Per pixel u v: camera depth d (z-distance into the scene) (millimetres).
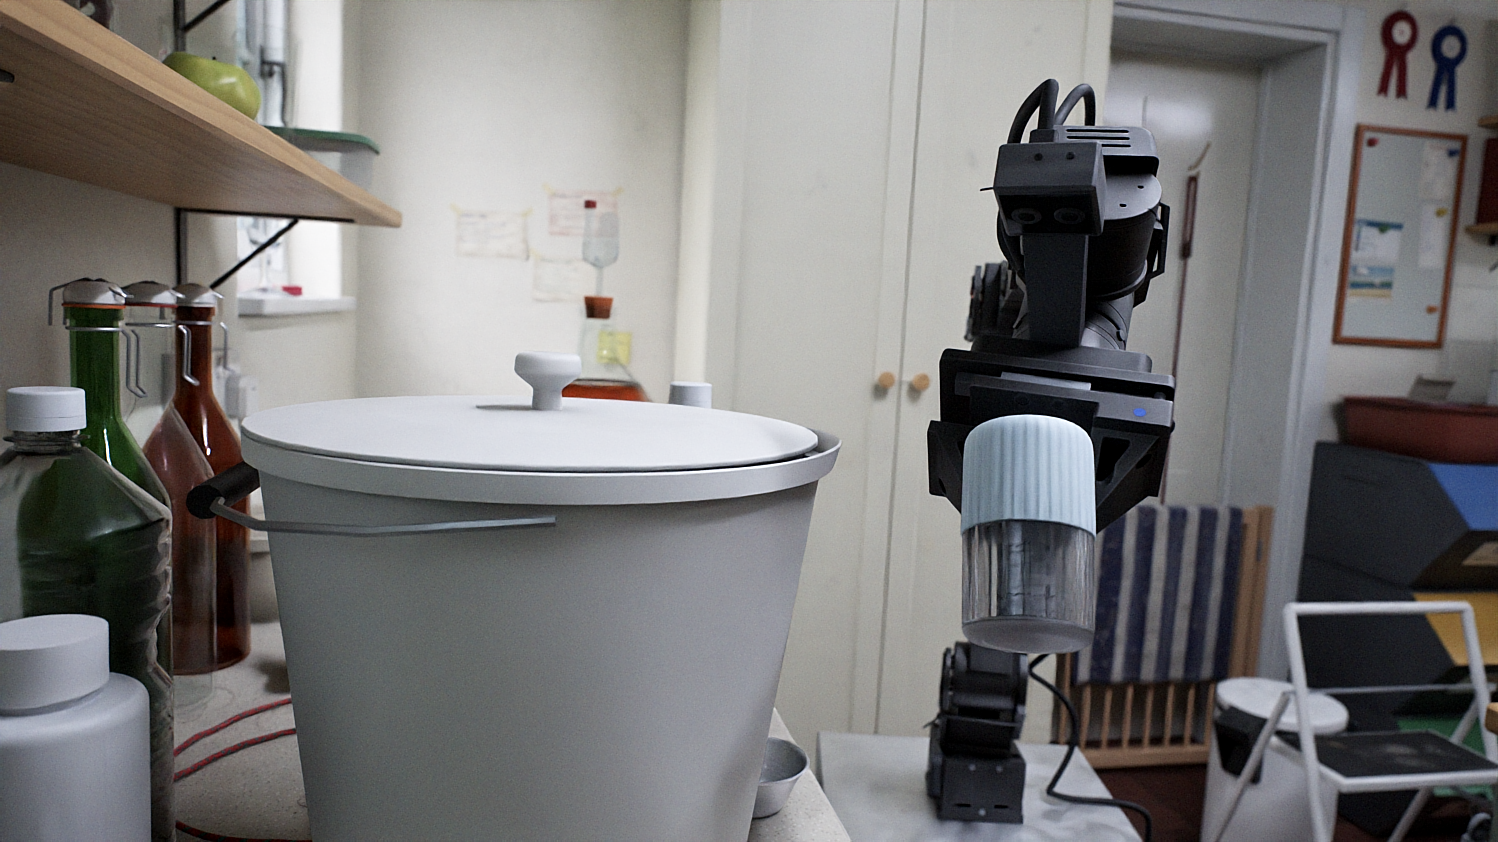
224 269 1288
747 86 1905
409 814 420
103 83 421
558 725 409
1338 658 2638
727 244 1924
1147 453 437
